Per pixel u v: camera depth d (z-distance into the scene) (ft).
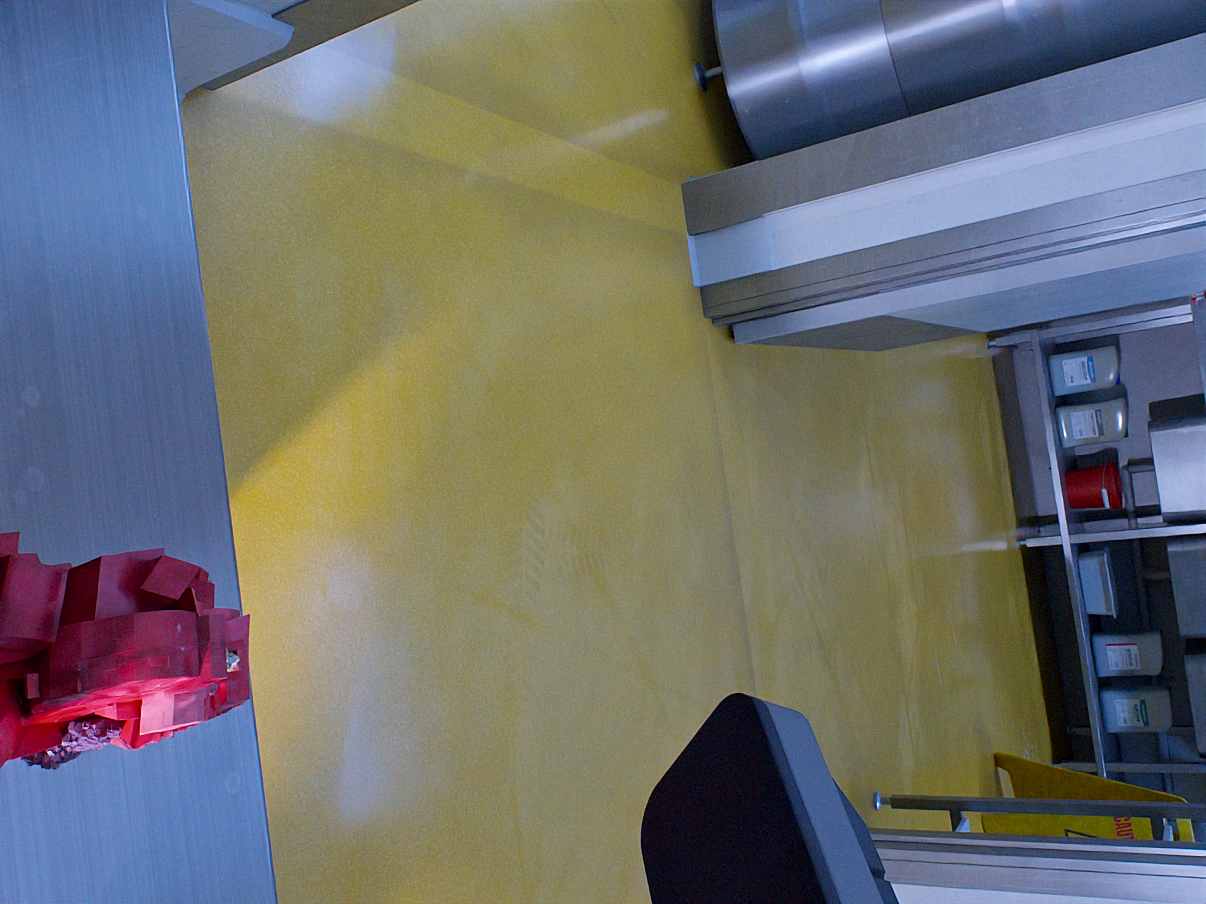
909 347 11.735
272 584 3.622
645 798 5.553
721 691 6.502
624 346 6.021
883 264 6.443
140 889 0.986
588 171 5.932
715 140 7.625
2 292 0.949
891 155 6.319
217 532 1.113
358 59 4.375
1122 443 16.940
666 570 6.095
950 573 11.934
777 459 7.849
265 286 3.774
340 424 3.997
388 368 4.270
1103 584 15.555
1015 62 6.582
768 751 0.320
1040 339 15.476
